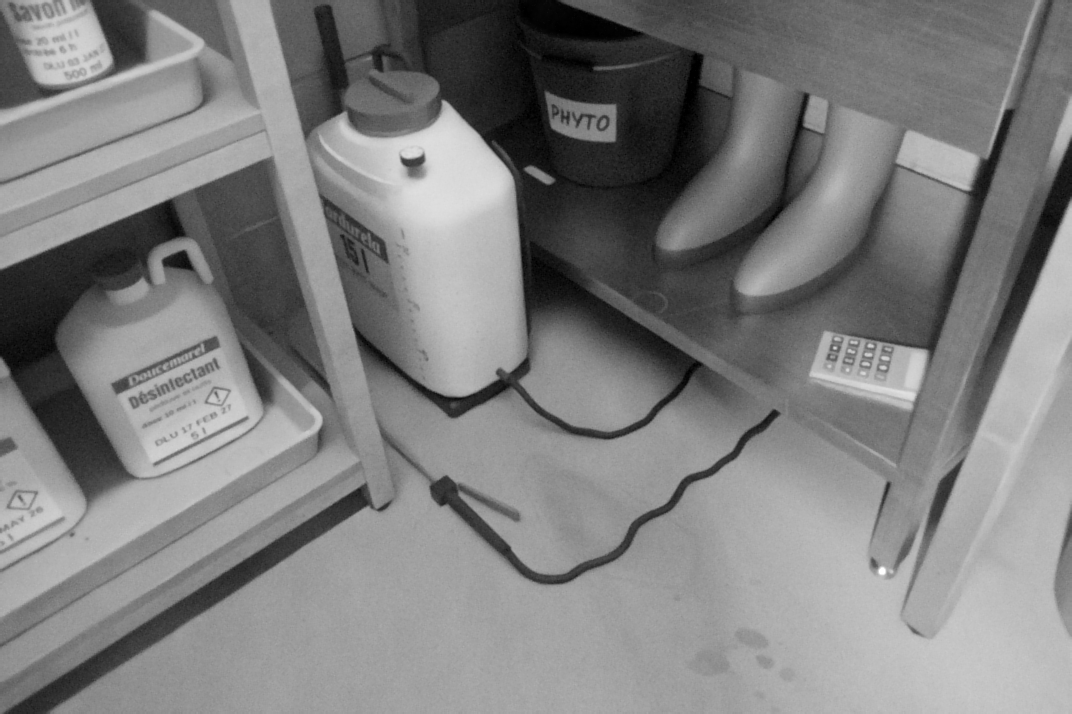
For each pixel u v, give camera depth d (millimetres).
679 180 1473
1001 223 766
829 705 1010
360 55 1431
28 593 976
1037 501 1197
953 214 1354
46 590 980
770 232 1213
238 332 1285
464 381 1320
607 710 1022
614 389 1404
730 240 1305
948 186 1411
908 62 743
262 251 1489
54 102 742
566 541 1197
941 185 1414
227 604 1158
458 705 1037
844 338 1153
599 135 1389
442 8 1485
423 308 1236
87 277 1313
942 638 1061
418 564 1185
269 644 1111
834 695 1018
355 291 1382
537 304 1571
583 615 1114
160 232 1354
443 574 1171
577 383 1419
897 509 1036
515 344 1347
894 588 1114
